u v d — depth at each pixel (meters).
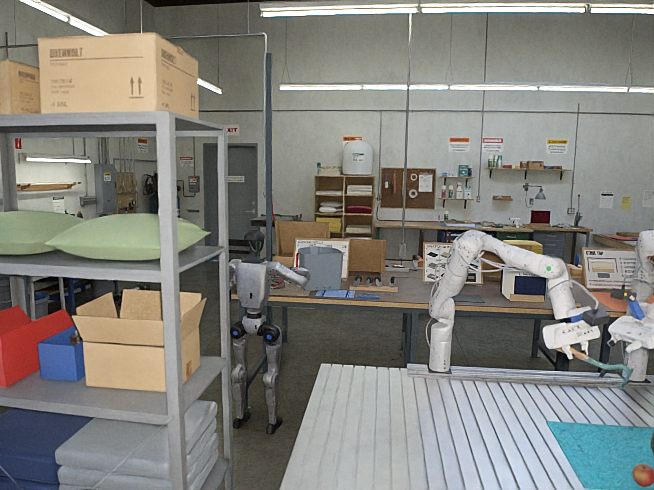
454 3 3.407
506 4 3.380
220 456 2.782
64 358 1.543
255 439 2.975
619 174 7.632
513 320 5.535
